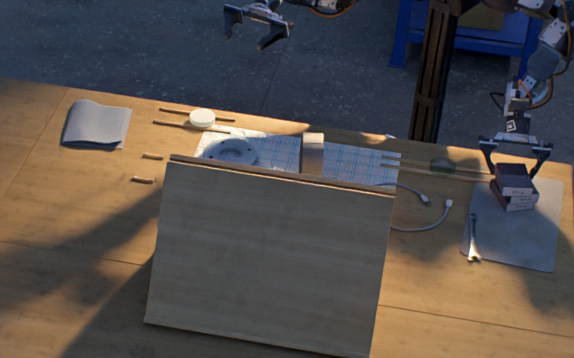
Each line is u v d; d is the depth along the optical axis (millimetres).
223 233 2489
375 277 2463
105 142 3023
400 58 5013
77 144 3024
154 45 5035
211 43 5082
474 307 2644
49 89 3220
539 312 2646
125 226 2782
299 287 2482
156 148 3038
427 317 2607
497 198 2960
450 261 2765
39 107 3148
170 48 5025
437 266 2747
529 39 4868
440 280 2709
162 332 2512
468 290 2688
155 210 2837
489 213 2915
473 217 2884
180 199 2493
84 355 2443
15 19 5125
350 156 3067
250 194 2476
